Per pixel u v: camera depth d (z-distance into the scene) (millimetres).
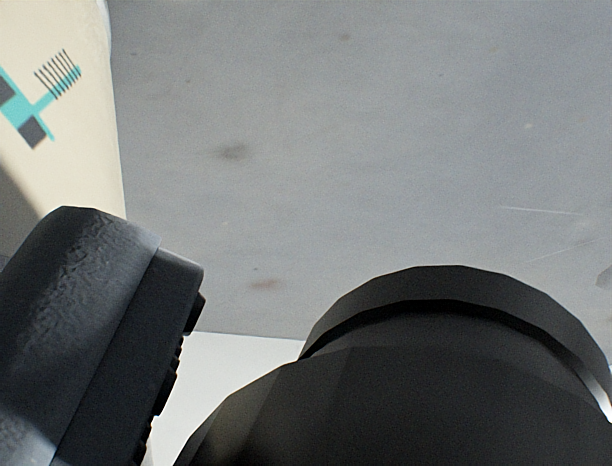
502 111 163
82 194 98
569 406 58
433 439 52
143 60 140
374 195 178
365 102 155
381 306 76
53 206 93
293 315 212
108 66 121
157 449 211
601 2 144
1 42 97
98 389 53
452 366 58
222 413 63
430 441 52
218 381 227
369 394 56
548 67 155
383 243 193
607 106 166
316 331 81
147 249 64
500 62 152
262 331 216
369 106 156
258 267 193
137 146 156
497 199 186
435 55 149
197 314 65
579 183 186
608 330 247
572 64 156
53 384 51
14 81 96
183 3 132
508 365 59
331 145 163
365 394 56
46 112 98
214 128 155
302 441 53
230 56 142
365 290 80
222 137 157
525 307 75
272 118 155
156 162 160
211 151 160
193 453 60
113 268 61
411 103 157
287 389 60
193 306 65
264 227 181
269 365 235
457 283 77
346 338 73
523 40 149
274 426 56
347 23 140
